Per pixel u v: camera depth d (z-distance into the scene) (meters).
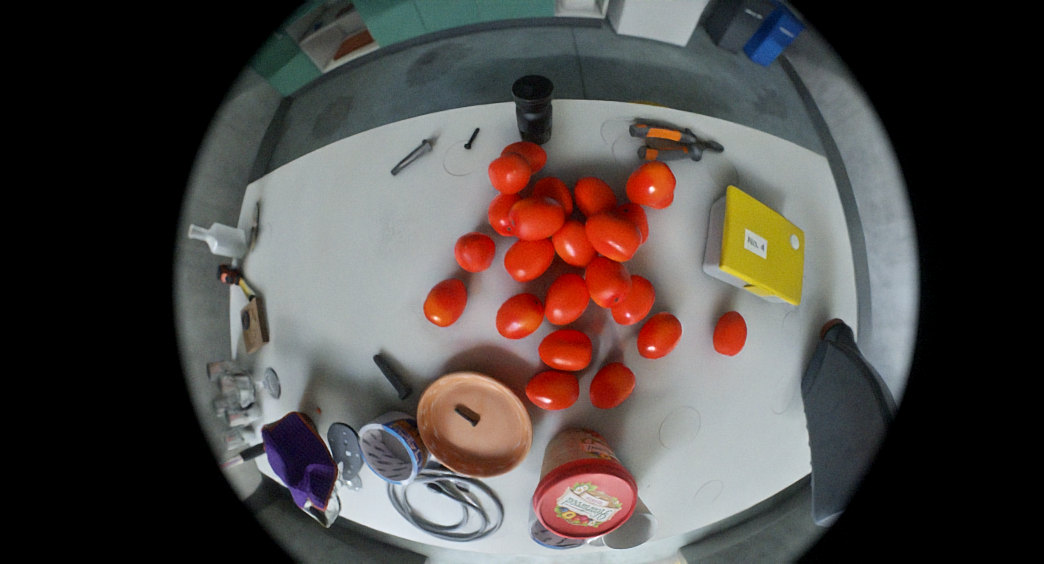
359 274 0.335
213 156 0.619
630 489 0.202
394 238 0.339
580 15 1.109
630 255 0.256
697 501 0.298
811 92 1.080
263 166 1.132
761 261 0.269
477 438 0.304
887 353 0.723
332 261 0.337
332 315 0.329
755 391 0.316
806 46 0.854
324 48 0.989
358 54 1.098
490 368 0.323
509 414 0.310
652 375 0.321
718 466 0.304
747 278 0.268
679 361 0.323
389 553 0.854
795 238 0.270
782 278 0.267
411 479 0.256
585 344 0.281
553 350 0.279
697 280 0.333
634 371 0.322
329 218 0.344
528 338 0.327
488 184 0.346
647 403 0.318
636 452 0.311
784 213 0.344
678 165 0.350
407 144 0.354
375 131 0.359
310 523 0.809
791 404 0.311
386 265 0.336
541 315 0.287
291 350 0.322
